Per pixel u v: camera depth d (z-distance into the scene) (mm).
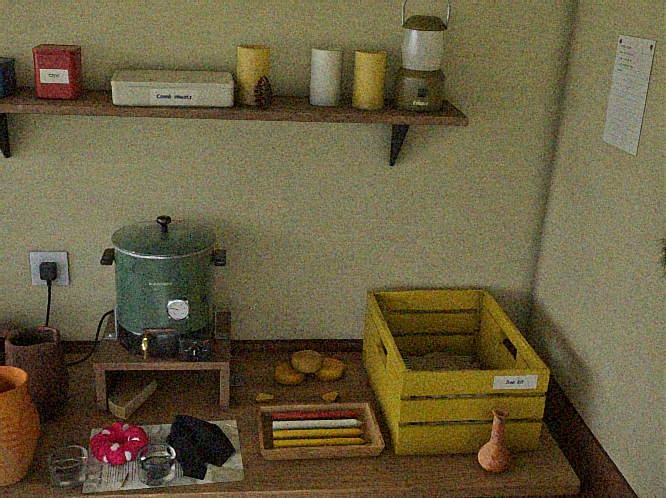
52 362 1675
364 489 1554
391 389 1693
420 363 1938
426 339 2017
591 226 1732
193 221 1912
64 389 1716
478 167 1937
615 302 1620
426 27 1670
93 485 1523
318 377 1929
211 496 1523
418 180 1933
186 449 1602
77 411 1753
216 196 1896
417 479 1588
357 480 1576
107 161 1841
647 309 1495
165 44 1763
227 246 1943
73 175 1844
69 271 1924
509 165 1943
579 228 1793
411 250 1995
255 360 1999
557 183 1918
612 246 1635
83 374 1898
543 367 1641
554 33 1841
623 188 1591
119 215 1888
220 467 1592
